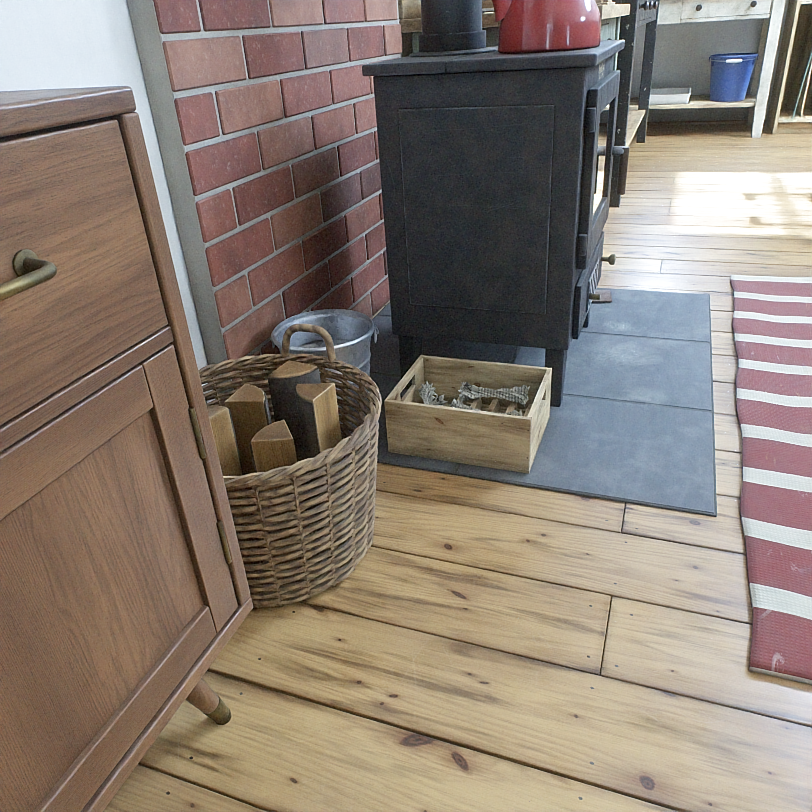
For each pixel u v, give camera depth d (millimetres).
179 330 653
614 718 853
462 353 1797
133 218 586
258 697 913
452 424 1315
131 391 609
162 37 1116
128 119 562
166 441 661
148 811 787
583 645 954
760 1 4004
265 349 1516
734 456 1326
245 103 1338
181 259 1309
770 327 1815
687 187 3280
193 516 717
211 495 746
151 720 695
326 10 1585
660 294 2075
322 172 1664
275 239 1503
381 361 1785
